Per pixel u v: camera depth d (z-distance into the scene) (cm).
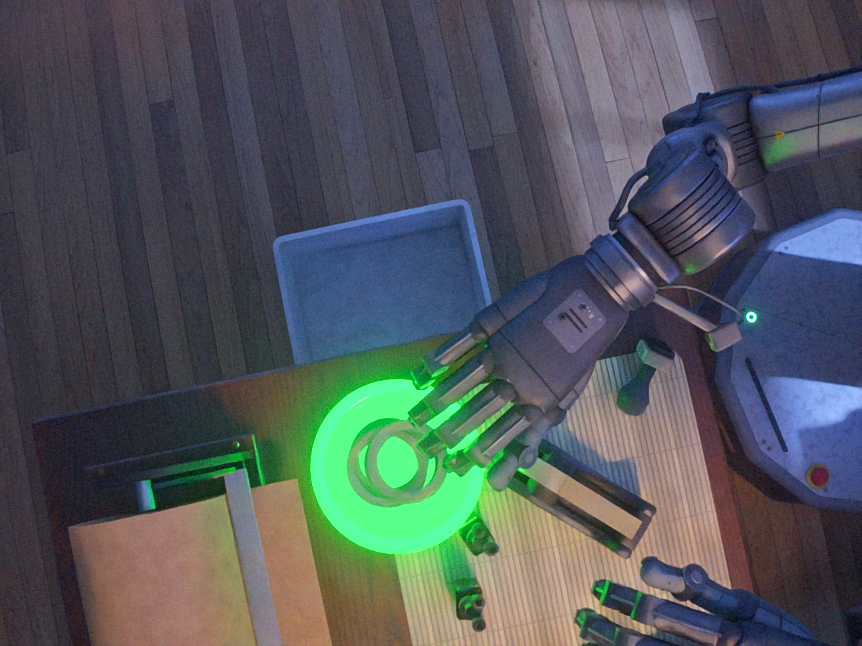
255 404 84.3
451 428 64.0
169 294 178.3
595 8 186.1
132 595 65.4
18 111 182.9
